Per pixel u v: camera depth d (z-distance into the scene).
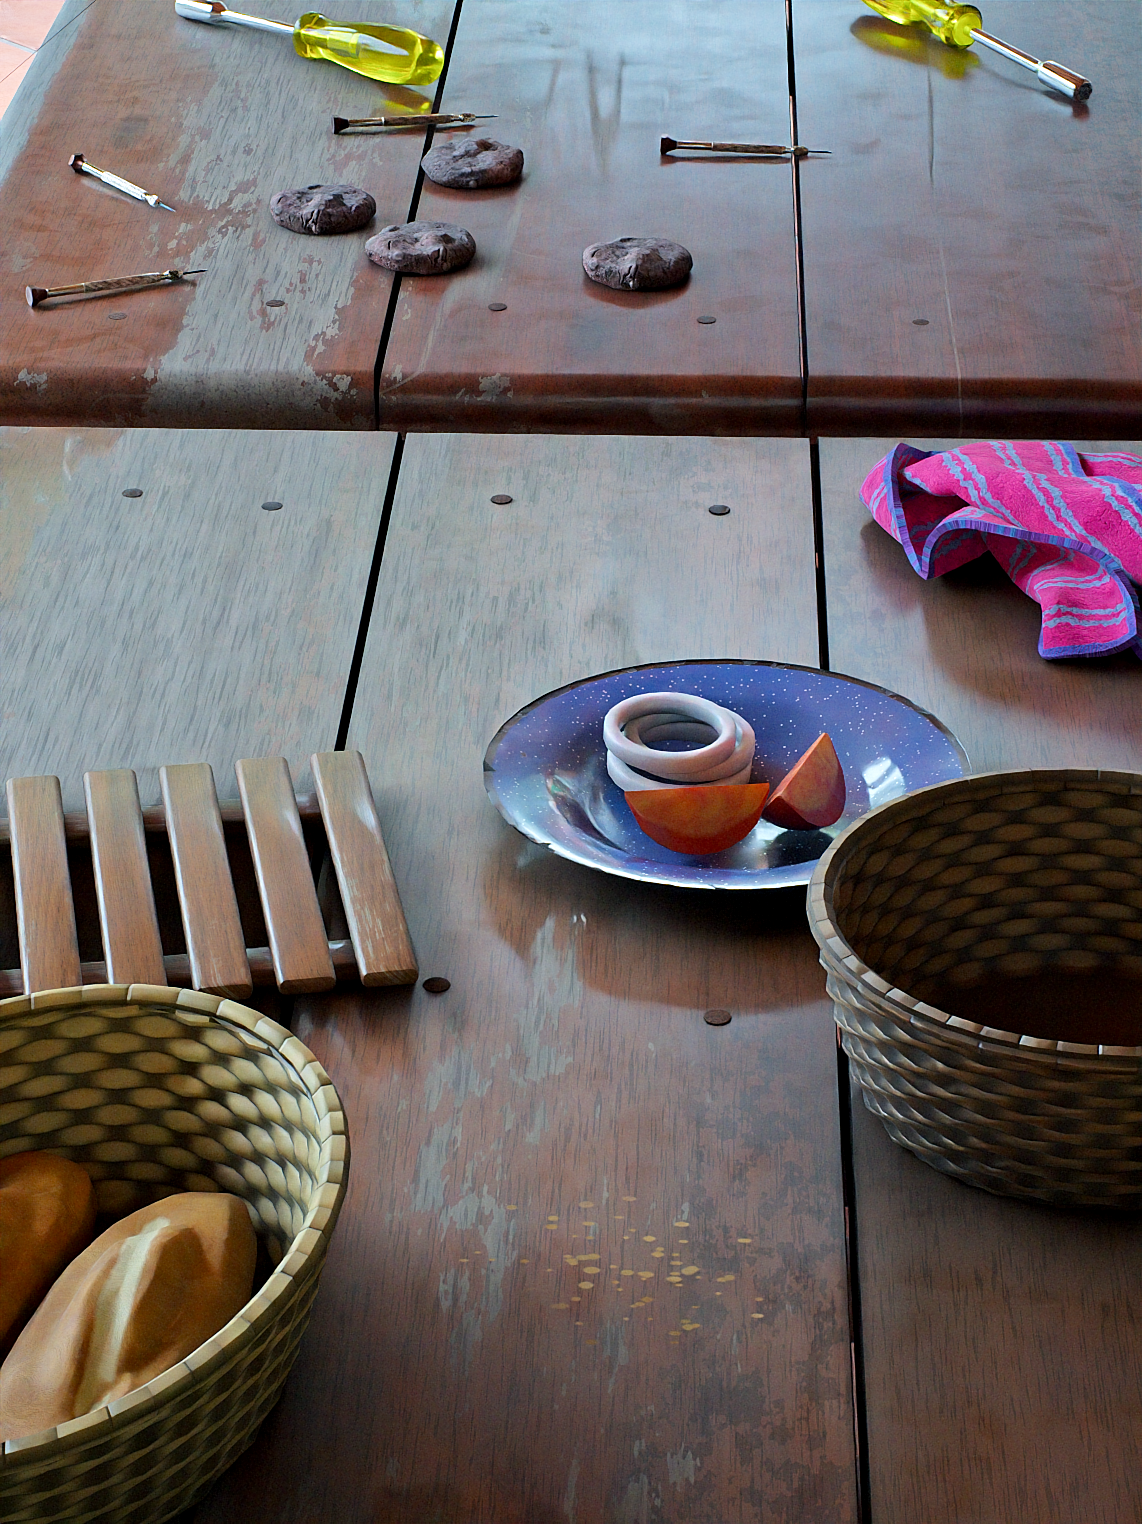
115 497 1.828
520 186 2.182
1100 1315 1.241
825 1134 1.337
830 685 1.606
